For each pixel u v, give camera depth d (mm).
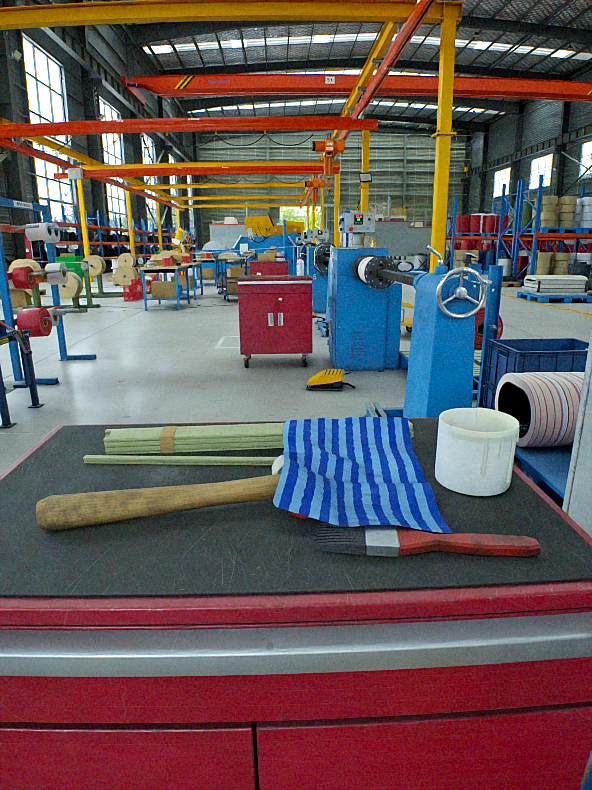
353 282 4487
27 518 543
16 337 3360
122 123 9108
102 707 444
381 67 7203
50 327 4515
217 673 400
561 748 480
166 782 475
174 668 398
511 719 464
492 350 3156
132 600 420
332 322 4827
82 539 504
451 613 422
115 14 5689
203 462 680
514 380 2567
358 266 4119
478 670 444
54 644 402
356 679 442
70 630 418
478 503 568
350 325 4598
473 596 420
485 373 3416
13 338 3371
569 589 424
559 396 2376
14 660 392
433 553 476
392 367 4786
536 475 2290
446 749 473
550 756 483
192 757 465
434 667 441
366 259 3991
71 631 417
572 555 466
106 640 408
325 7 5743
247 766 471
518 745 476
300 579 442
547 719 467
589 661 447
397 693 449
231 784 478
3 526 527
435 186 6373
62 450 730
